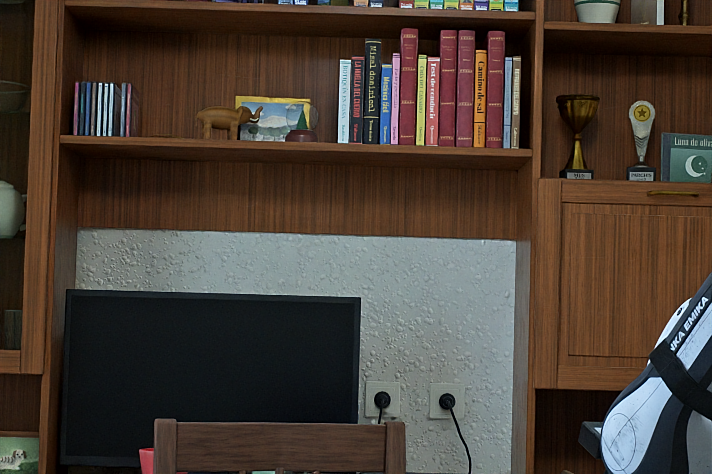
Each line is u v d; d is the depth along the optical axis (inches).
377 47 142.15
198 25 148.32
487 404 150.96
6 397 150.09
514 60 142.25
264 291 151.31
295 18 143.75
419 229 151.41
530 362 139.43
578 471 150.31
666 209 139.80
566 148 152.01
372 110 141.78
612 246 139.37
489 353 151.23
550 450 150.39
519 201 149.66
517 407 146.38
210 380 141.54
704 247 139.45
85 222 151.09
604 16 145.95
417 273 151.57
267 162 151.18
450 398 149.12
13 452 145.12
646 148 147.52
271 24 146.84
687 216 139.63
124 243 151.42
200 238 151.53
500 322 151.40
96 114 142.64
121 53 152.03
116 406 141.59
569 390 150.73
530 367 139.40
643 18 144.56
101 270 151.25
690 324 52.83
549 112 152.18
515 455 146.85
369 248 151.65
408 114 141.78
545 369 138.62
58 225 140.87
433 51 152.38
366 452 102.35
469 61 142.23
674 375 52.87
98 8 141.81
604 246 139.36
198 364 141.64
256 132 146.18
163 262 151.36
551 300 138.96
